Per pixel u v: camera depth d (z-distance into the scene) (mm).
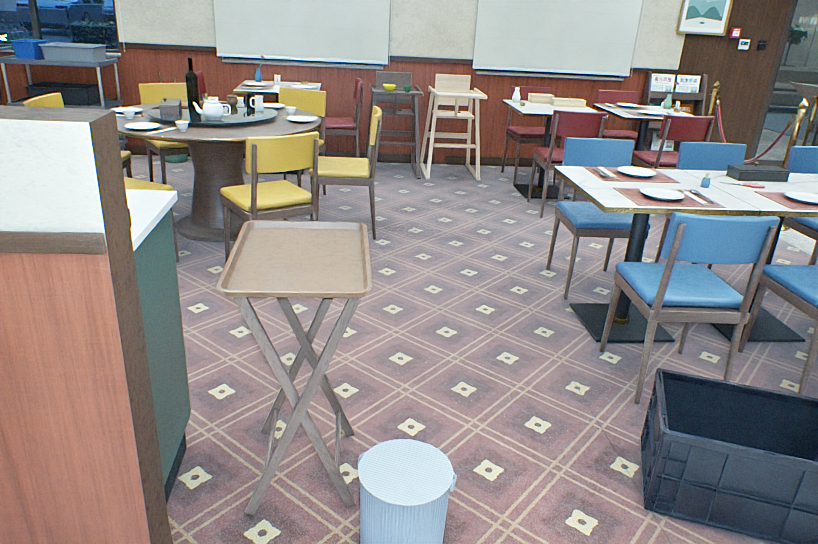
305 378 2659
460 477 2151
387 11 5753
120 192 1355
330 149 6232
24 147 1188
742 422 2236
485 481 2140
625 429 2452
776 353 3088
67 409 1422
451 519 1973
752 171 3172
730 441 2276
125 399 1426
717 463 1923
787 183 3197
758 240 2351
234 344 2885
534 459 2259
